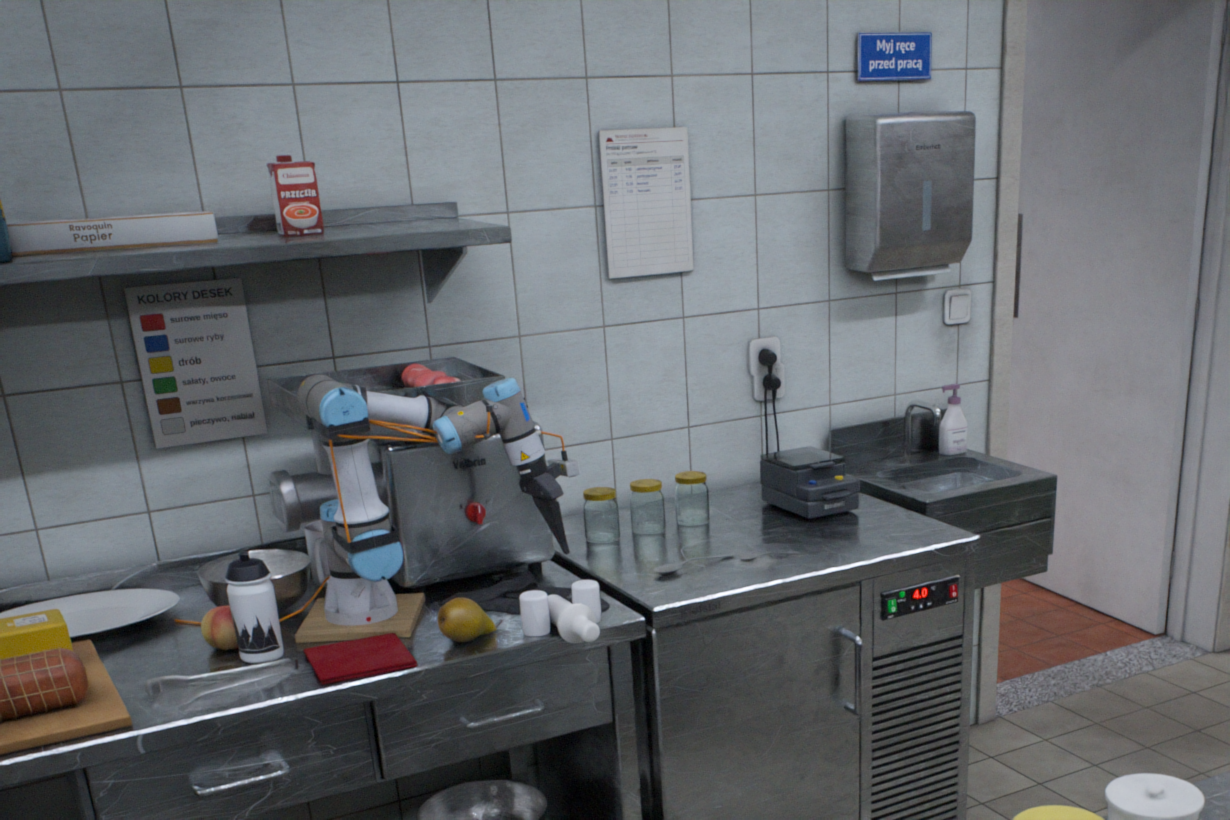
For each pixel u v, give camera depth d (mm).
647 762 2797
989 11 3360
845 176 3306
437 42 2735
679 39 2985
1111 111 4409
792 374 3412
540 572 2816
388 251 2518
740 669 2768
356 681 2319
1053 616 4960
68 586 2673
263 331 2745
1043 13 4577
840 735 2964
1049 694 4333
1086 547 4965
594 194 3002
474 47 2774
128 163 2530
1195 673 4455
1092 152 4520
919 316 3551
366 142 2728
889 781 3104
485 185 2875
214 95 2565
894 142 3181
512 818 3168
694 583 2733
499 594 2679
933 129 3223
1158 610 4718
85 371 2606
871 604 2894
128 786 2198
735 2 3023
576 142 2944
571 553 2932
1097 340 4688
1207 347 4322
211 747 2247
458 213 2865
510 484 2705
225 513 2823
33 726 2134
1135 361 4554
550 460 2541
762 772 2886
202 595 2744
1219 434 4377
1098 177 4520
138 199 2557
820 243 3331
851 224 3308
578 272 3041
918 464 3544
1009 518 3375
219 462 2784
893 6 3223
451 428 2383
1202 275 4289
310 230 2548
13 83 2401
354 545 2348
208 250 2365
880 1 3201
